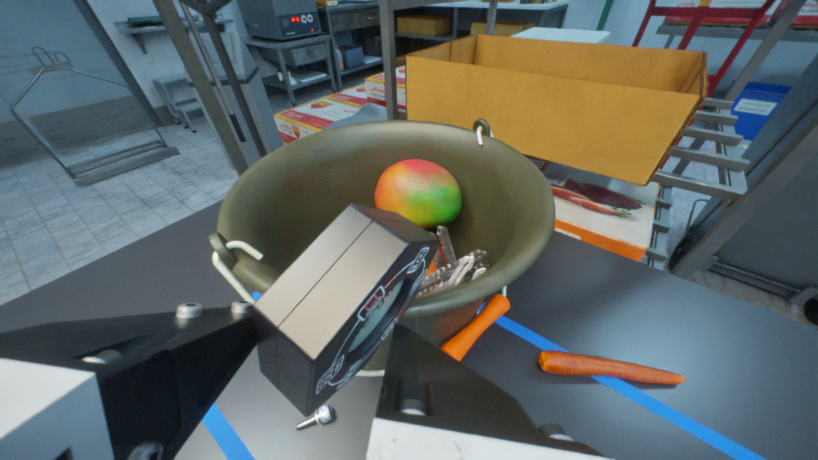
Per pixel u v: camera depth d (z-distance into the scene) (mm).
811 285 1154
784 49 2480
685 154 658
